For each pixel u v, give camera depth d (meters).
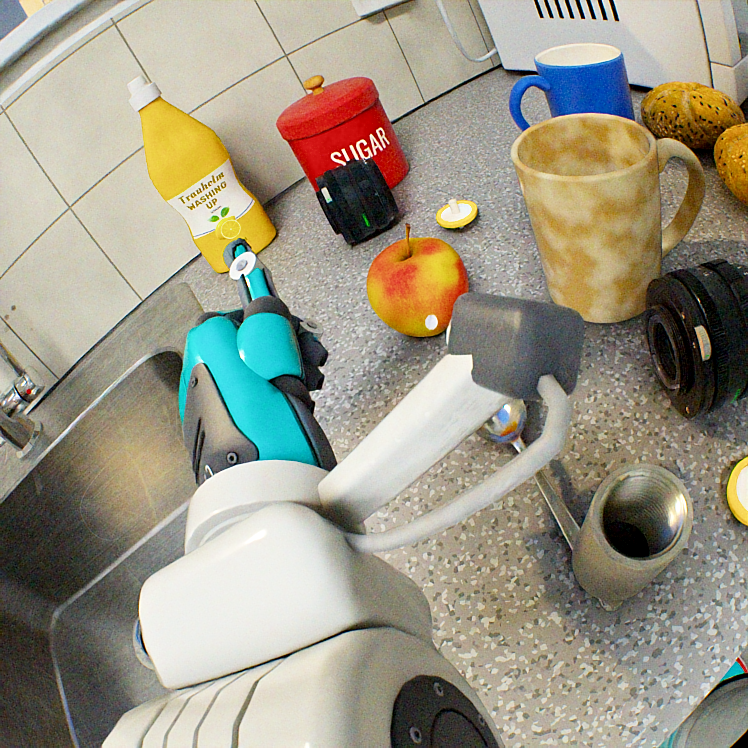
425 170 0.455
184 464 0.509
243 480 0.098
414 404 0.079
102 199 0.454
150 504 0.506
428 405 0.076
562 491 0.199
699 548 0.150
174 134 0.380
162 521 0.522
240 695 0.054
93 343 0.522
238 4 0.417
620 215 0.191
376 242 0.398
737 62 0.275
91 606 0.475
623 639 0.142
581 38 0.416
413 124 0.560
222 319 0.145
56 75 0.353
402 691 0.054
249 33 0.444
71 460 0.436
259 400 0.118
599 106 0.299
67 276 0.469
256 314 0.140
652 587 0.151
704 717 0.272
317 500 0.097
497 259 0.321
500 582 0.184
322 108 0.384
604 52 0.306
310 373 0.168
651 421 0.199
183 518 0.517
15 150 0.367
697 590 0.139
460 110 0.538
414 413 0.079
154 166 0.390
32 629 0.438
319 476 0.104
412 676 0.061
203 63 0.437
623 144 0.218
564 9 0.399
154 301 0.511
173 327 0.450
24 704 0.317
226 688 0.058
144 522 0.511
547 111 0.453
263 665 0.067
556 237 0.220
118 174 0.451
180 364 0.441
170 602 0.079
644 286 0.223
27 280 0.441
